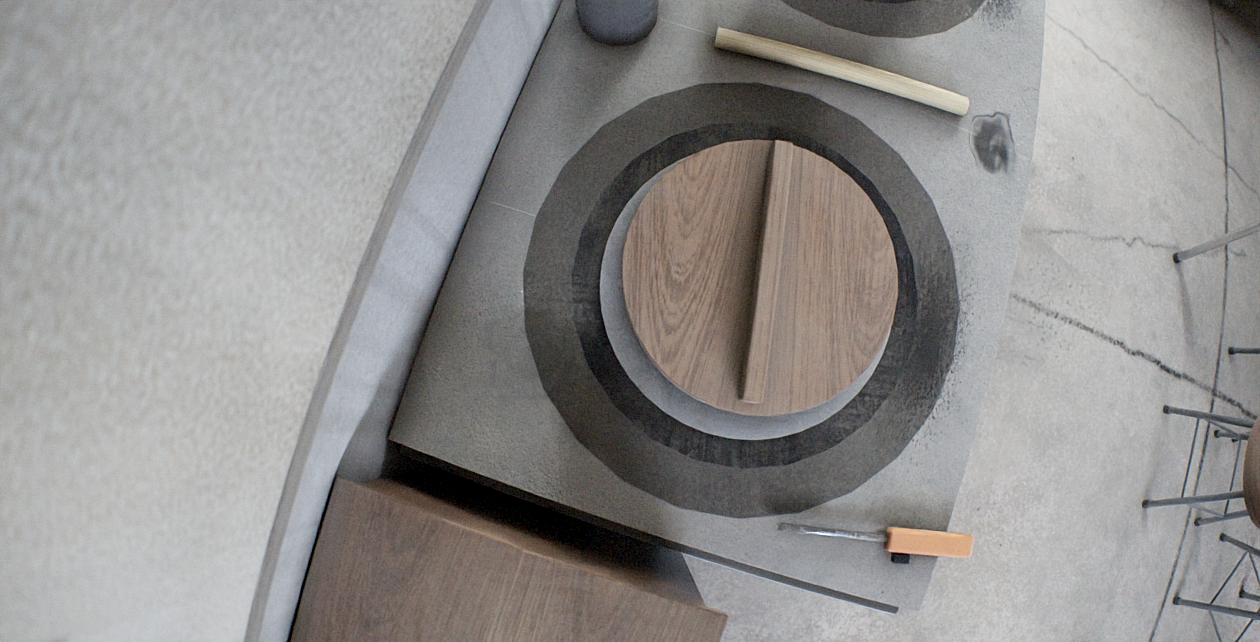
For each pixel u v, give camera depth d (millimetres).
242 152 400
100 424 330
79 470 316
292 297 530
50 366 277
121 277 321
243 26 350
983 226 916
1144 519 1510
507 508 1016
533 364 884
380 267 688
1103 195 1620
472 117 795
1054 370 1558
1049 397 1549
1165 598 1481
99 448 333
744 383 761
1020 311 1575
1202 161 1648
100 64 249
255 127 404
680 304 803
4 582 254
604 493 865
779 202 785
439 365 883
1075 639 1470
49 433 284
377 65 531
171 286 370
